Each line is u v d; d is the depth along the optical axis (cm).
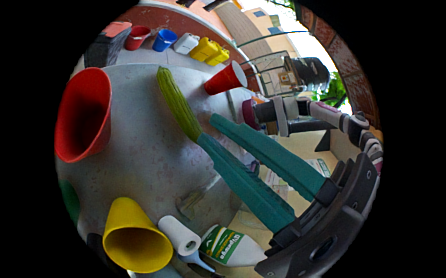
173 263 11.1
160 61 78.5
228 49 139.3
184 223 17.3
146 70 12.5
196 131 17.8
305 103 28.4
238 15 229.6
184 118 16.8
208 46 97.8
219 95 32.0
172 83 14.5
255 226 27.3
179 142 19.2
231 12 225.7
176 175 17.9
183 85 20.2
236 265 11.1
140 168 12.6
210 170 25.8
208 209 23.6
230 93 35.7
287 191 36.9
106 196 6.9
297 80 122.9
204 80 26.2
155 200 13.7
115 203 6.8
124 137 10.8
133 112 11.9
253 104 43.9
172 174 17.3
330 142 43.2
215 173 27.3
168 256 5.5
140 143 13.0
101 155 7.4
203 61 141.0
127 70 9.3
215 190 26.6
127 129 11.2
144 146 13.5
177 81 18.8
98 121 6.7
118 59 36.3
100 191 6.3
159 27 43.6
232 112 38.3
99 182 6.5
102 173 7.2
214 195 26.1
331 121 16.1
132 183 11.1
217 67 176.4
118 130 9.9
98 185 6.2
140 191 11.9
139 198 11.5
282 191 38.3
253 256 12.1
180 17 39.7
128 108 11.1
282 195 36.1
